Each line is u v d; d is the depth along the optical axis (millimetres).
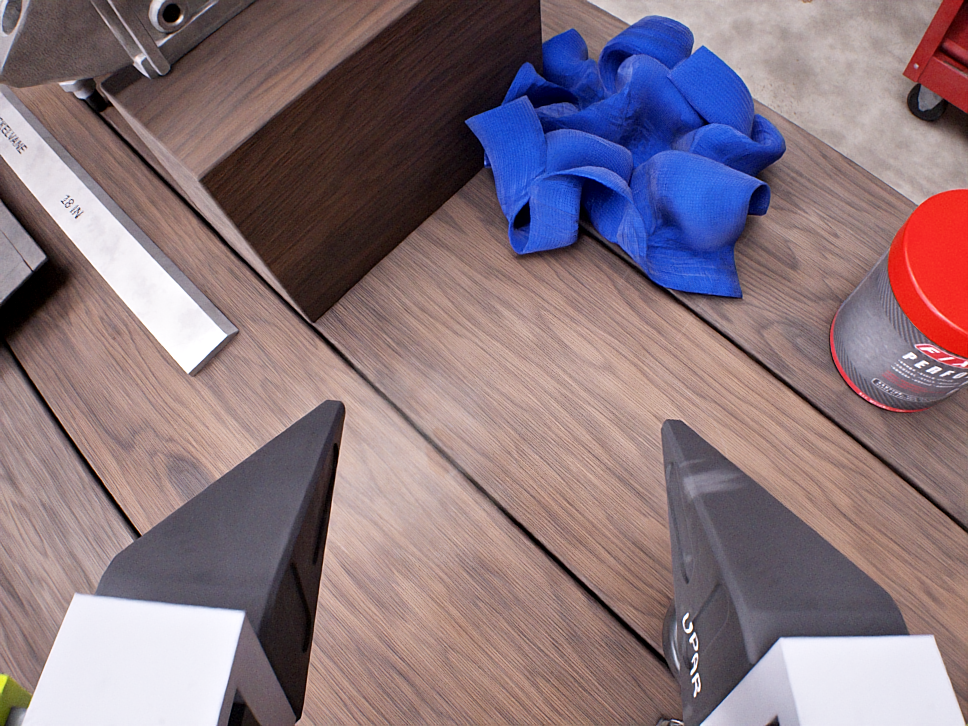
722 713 98
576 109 394
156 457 370
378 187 350
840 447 334
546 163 349
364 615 329
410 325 382
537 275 385
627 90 353
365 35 276
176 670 74
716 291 363
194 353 384
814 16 1531
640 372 359
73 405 387
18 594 349
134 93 280
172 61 282
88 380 392
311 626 117
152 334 398
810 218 381
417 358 375
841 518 322
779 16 1539
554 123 371
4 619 345
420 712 311
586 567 327
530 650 316
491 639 319
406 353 376
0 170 465
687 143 368
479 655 317
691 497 121
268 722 91
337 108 290
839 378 346
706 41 1529
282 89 270
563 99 401
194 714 71
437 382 369
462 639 321
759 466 335
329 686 319
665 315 369
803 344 355
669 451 136
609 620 317
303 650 114
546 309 377
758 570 103
